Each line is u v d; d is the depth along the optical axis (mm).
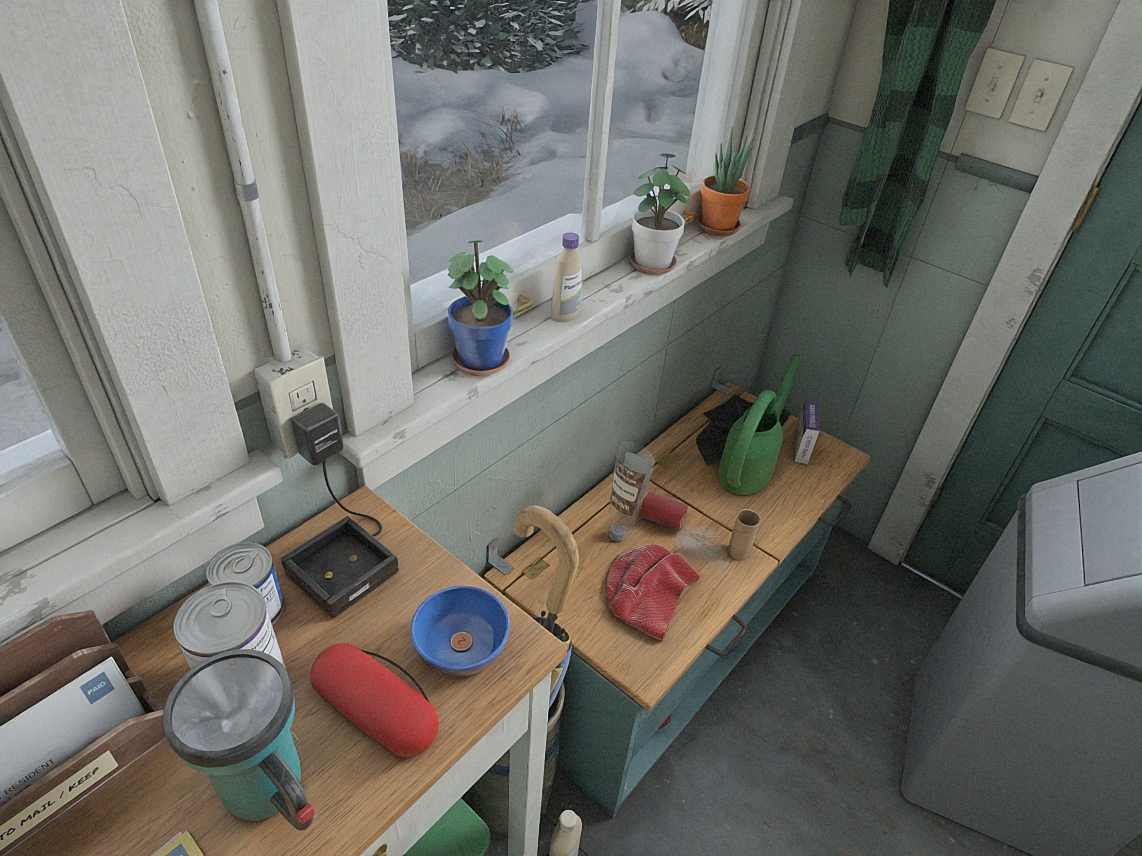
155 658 865
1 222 653
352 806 758
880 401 1982
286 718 670
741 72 1456
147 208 684
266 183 781
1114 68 1352
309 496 1040
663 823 1598
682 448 1787
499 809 1472
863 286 1868
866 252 1822
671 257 1396
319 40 732
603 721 1427
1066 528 1336
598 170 1256
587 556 1528
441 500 1284
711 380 1953
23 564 781
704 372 1894
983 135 1551
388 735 781
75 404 774
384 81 807
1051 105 1449
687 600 1462
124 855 713
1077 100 1408
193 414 818
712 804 1634
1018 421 1772
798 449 1751
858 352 1959
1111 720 1296
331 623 913
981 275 1677
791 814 1628
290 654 879
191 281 747
